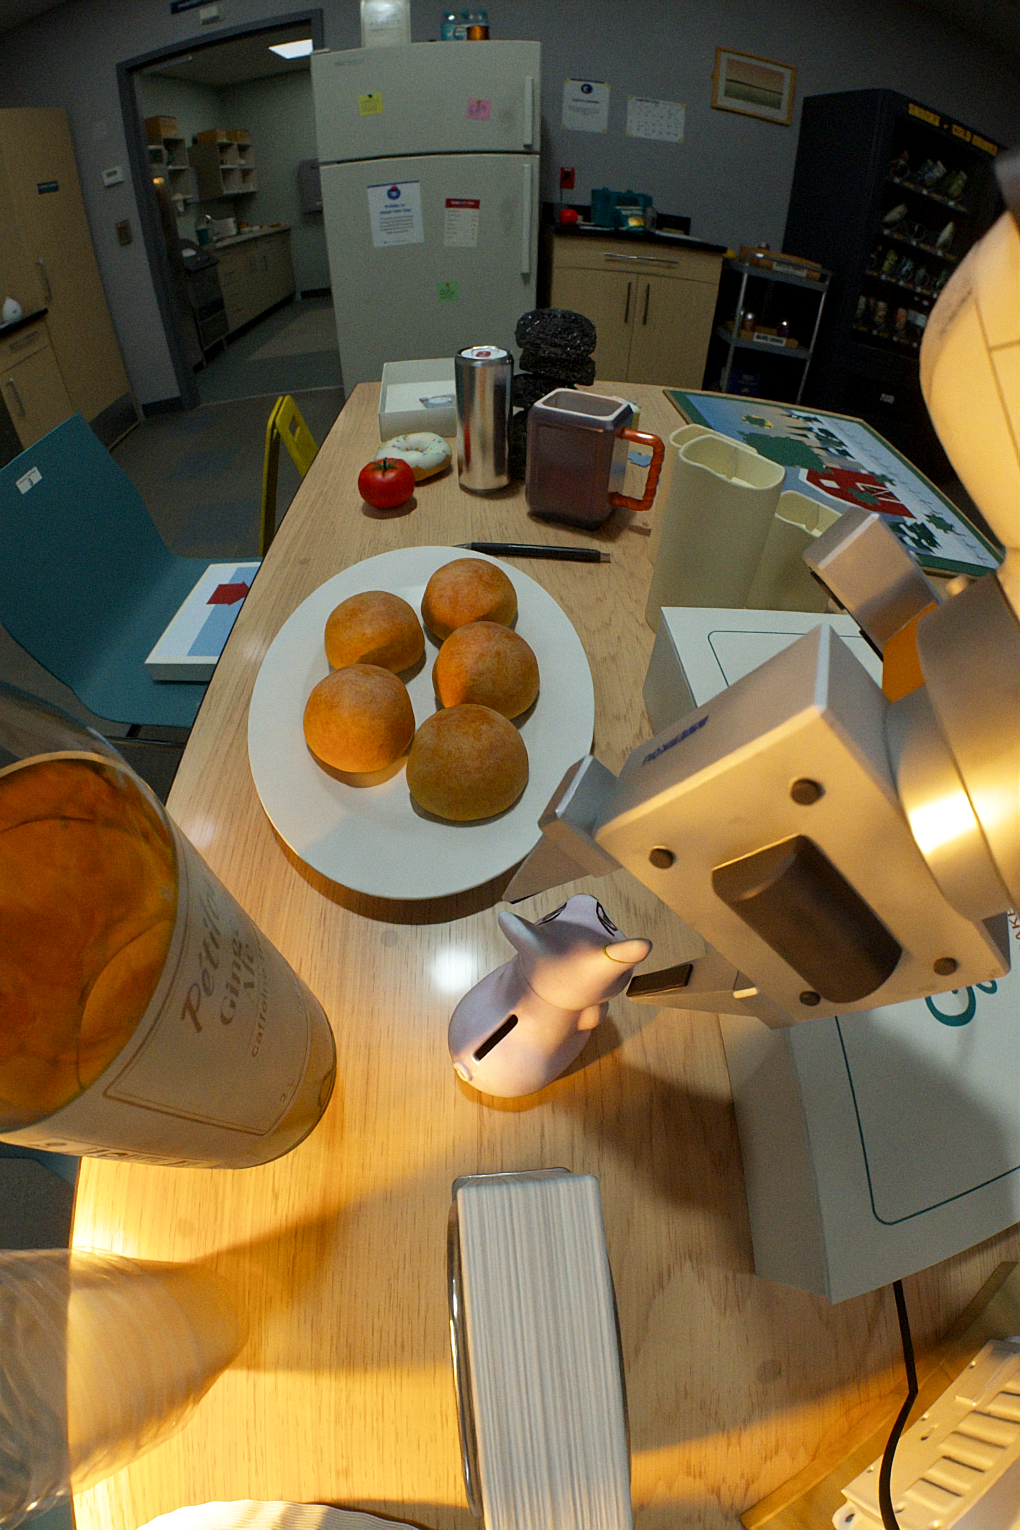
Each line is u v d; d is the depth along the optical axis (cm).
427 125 136.9
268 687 39.1
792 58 127.8
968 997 20.2
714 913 14.4
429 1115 25.1
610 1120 24.8
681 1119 24.6
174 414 289.6
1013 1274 15.7
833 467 66.1
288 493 210.7
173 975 11.9
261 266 415.5
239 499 210.3
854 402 215.0
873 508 59.6
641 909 31.4
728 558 36.9
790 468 64.4
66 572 77.1
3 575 65.1
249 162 386.8
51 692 147.6
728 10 113.1
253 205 430.2
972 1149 16.3
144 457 250.2
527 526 54.5
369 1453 14.9
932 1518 6.0
